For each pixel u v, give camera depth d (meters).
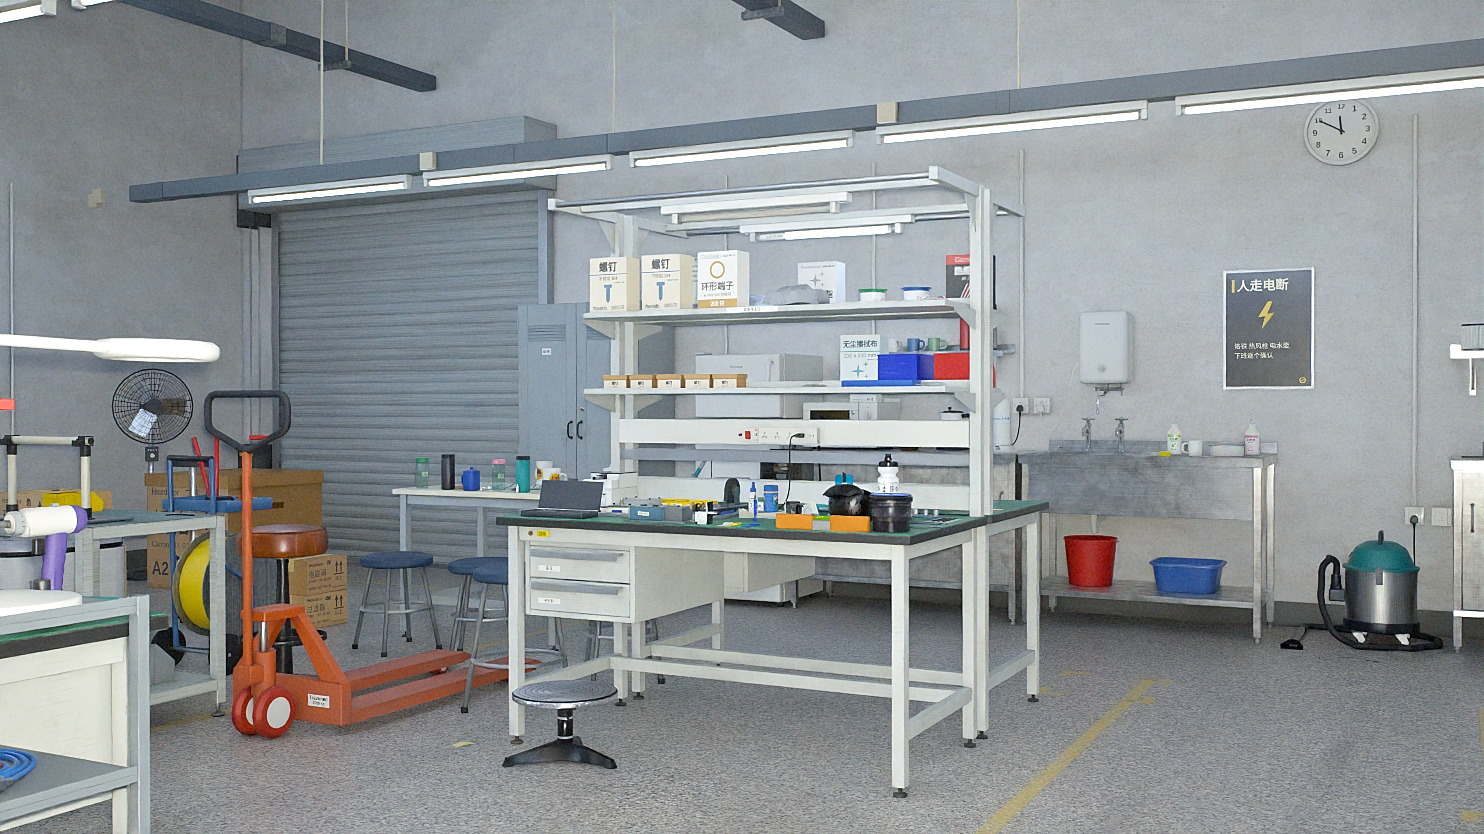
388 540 9.829
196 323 10.154
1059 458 6.999
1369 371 6.916
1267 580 7.073
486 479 9.417
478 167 7.459
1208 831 3.708
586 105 9.074
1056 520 7.605
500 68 9.395
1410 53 5.337
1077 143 7.583
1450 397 6.750
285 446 10.276
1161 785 4.154
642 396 5.442
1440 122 6.760
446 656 5.833
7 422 8.825
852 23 8.195
